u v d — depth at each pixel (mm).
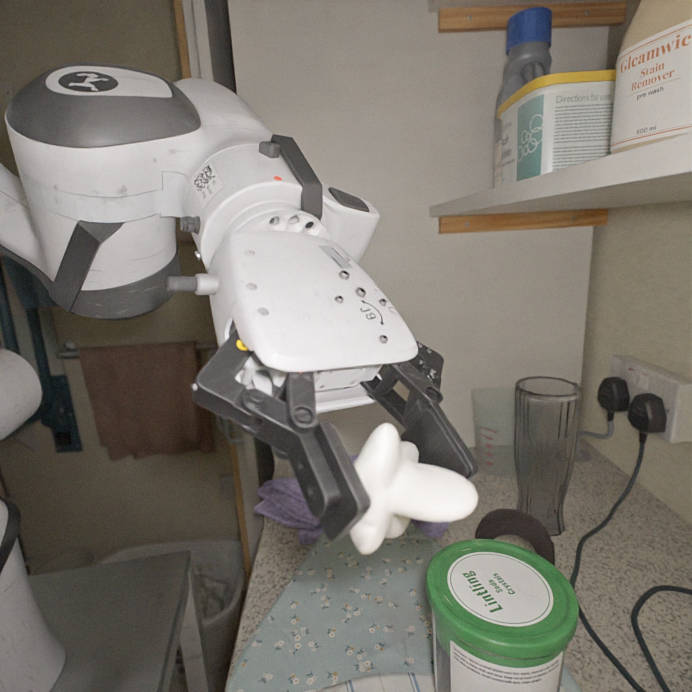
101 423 1407
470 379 814
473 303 780
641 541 572
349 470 174
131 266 322
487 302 780
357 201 323
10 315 1261
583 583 510
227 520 1627
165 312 1435
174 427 1422
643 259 663
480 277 769
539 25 577
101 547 1631
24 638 487
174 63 1266
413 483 178
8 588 472
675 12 266
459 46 682
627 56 298
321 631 407
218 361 199
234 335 214
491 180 731
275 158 286
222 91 338
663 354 634
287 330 208
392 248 751
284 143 292
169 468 1567
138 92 272
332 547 515
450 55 685
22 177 278
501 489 701
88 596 638
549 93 414
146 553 1559
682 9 262
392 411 247
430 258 758
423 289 770
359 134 706
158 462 1560
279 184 266
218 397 186
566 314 792
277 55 674
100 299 331
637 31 290
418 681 356
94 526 1609
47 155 255
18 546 498
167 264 351
